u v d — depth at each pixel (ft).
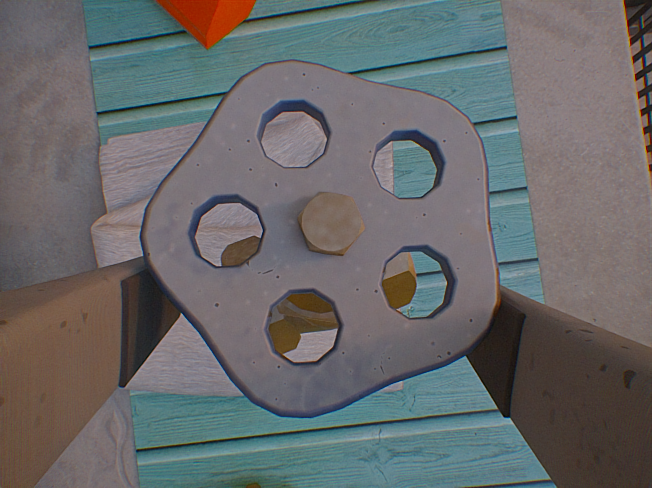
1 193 1.141
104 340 0.227
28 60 1.146
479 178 0.270
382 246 0.263
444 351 0.256
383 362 0.254
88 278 0.226
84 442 1.109
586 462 0.183
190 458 1.088
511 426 1.038
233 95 0.272
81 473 1.108
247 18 1.107
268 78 0.274
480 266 0.263
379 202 0.266
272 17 1.103
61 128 1.135
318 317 0.392
